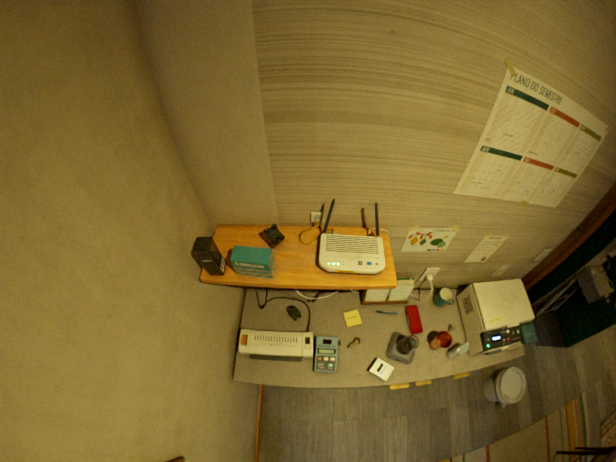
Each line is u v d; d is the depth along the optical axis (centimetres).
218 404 73.9
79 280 25.2
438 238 82.1
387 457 111.2
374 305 112.9
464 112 43.4
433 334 101.0
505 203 65.1
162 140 47.2
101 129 27.8
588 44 17.4
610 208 79.7
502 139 46.7
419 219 74.3
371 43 34.6
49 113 16.4
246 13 30.0
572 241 121.6
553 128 39.5
